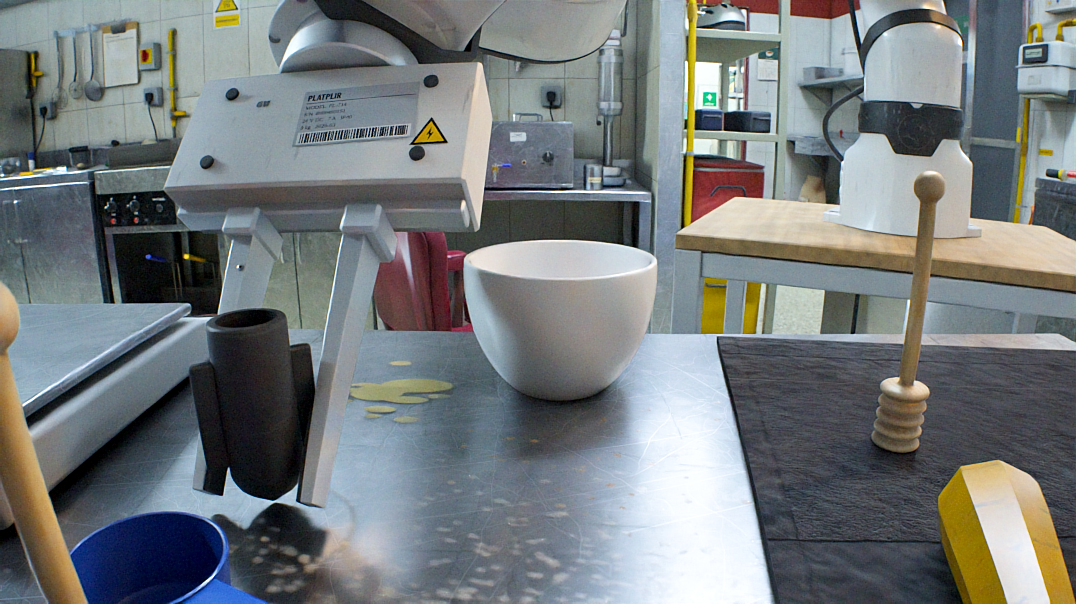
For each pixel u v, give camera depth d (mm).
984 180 3263
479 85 255
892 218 647
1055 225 2038
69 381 223
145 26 2829
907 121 620
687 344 389
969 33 3137
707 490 232
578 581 184
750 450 250
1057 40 2330
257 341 193
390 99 253
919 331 234
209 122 256
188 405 296
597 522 214
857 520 199
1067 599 120
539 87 2879
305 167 241
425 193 242
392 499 226
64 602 86
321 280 2418
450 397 314
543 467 250
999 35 2873
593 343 284
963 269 522
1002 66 2881
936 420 268
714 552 196
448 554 196
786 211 806
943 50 595
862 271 563
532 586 182
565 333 279
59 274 2453
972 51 3129
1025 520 143
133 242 2681
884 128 641
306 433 211
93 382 243
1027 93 2539
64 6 2797
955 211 639
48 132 2980
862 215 676
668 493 231
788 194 5615
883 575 171
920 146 620
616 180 2464
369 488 233
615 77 2469
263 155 246
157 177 2338
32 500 81
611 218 3027
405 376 340
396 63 264
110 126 2968
